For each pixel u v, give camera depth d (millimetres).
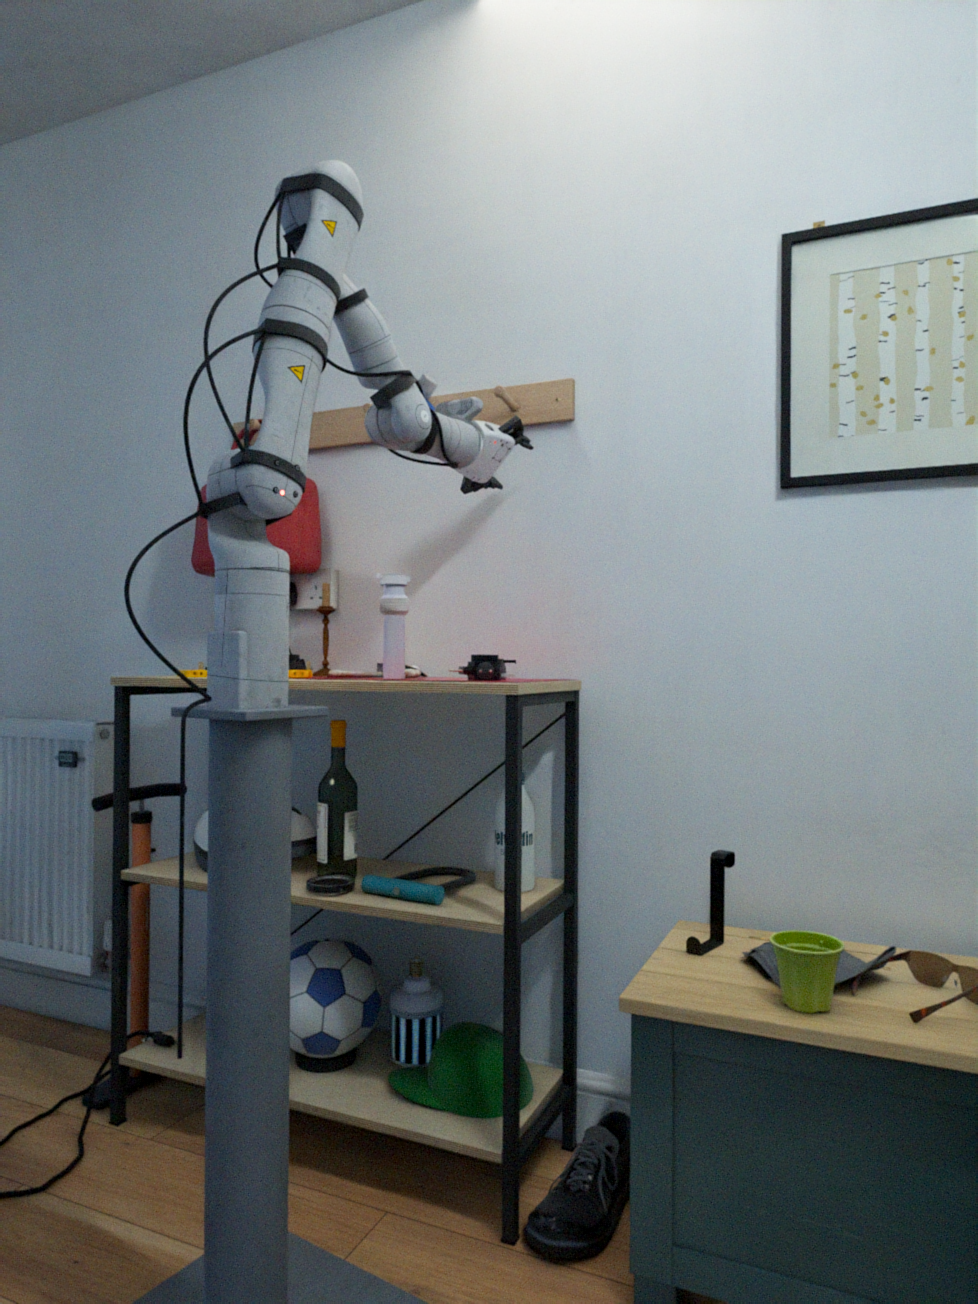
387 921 1840
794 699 1512
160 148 2118
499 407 1726
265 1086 1067
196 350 2066
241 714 1018
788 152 1524
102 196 2196
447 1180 1531
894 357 1447
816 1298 1122
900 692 1445
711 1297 1252
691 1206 1192
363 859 1814
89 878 2059
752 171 1549
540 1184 1521
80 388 2221
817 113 1506
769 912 1526
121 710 1706
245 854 1058
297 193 1163
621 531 1641
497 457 1548
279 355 1096
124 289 2162
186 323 2080
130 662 2143
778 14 1533
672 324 1605
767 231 1538
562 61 1697
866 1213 1103
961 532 1410
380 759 1850
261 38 1938
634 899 1624
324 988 1595
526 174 1726
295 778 1939
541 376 1709
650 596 1617
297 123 1953
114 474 2171
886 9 1463
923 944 1427
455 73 1792
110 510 2175
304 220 1178
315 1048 1600
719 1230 1177
